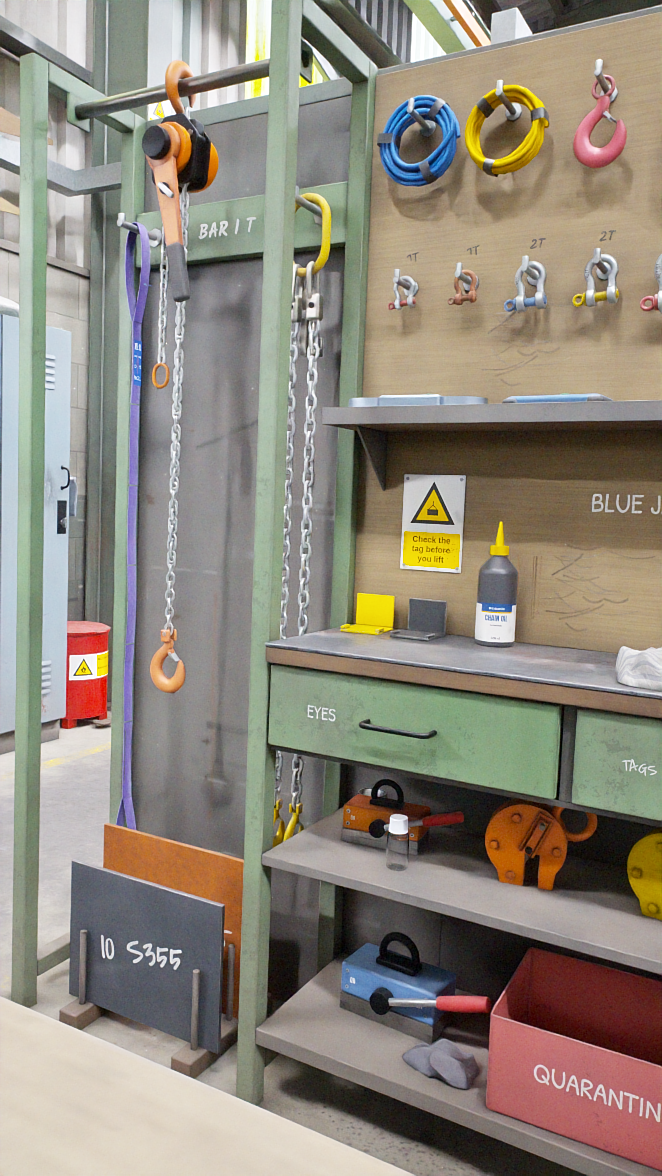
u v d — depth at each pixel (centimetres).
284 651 155.8
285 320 155.6
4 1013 14.8
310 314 177.5
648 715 126.7
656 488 156.1
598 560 161.6
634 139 154.9
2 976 208.8
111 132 457.4
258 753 161.1
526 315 165.6
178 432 181.1
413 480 178.1
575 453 162.6
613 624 160.9
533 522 167.0
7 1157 11.6
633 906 146.7
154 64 437.3
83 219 489.6
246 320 197.4
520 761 137.4
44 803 325.5
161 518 212.1
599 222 158.4
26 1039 14.1
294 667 156.7
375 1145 158.7
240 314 198.1
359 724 146.8
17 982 195.2
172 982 180.7
